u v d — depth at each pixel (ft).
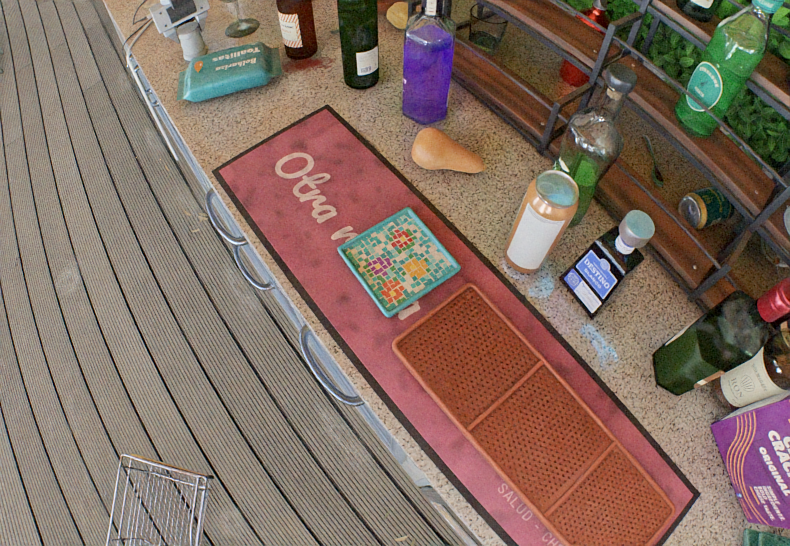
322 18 3.131
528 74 2.824
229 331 5.216
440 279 2.061
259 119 2.610
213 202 5.455
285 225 2.240
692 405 1.789
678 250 2.079
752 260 2.161
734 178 1.805
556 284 2.099
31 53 8.448
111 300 5.335
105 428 4.568
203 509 4.016
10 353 4.902
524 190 2.358
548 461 1.693
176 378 4.885
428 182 2.377
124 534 3.949
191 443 4.533
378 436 4.238
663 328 1.981
